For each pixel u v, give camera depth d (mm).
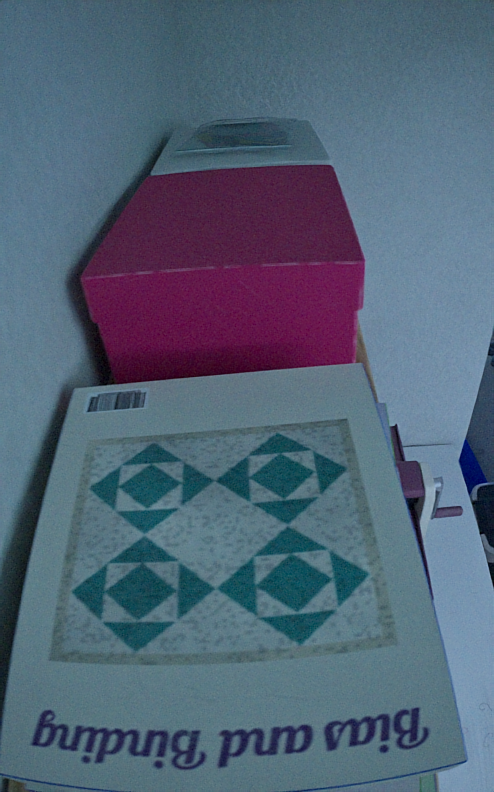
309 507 246
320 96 830
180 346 364
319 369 324
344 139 885
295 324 348
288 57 782
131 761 157
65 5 293
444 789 716
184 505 253
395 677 178
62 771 152
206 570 224
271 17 731
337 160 914
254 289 328
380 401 1312
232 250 334
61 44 299
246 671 186
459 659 928
